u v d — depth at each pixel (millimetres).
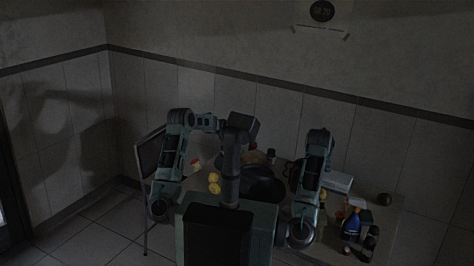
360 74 1952
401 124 1944
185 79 2541
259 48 2181
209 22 2282
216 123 1723
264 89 2268
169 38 2478
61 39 2444
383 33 1823
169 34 2466
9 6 2101
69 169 2788
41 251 2581
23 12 2179
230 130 1126
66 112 2630
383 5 1778
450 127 1834
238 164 1194
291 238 1231
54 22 2369
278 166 2280
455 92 1766
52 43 2395
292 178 1999
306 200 1277
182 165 1426
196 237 1081
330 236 1742
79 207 2979
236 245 1062
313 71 2072
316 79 2081
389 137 2001
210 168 2225
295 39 2054
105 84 2880
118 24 2655
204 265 1124
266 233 1168
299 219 1252
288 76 2157
